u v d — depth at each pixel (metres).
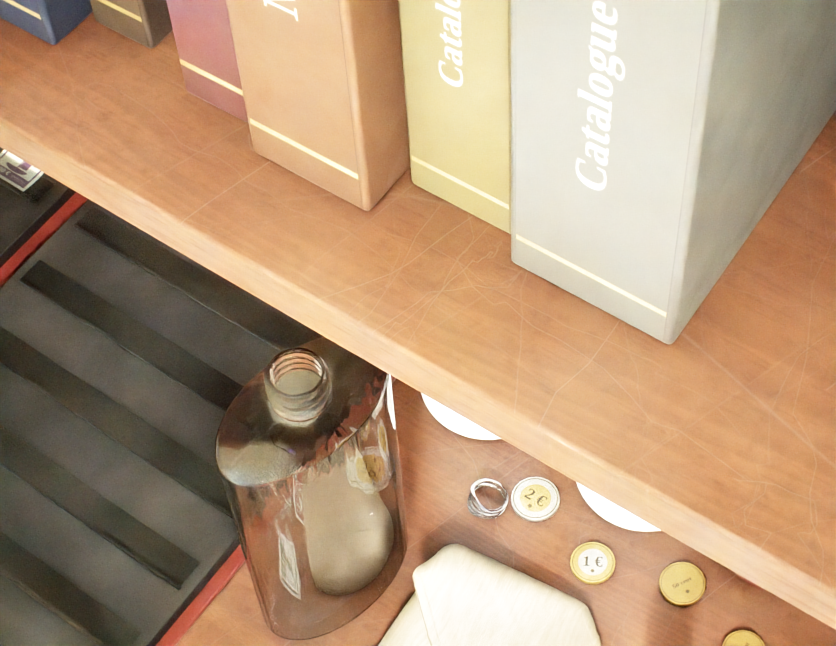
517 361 0.482
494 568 0.792
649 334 0.484
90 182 0.541
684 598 0.787
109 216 0.936
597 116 0.424
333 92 0.478
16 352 0.882
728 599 0.788
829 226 0.507
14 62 0.568
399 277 0.503
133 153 0.539
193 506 0.819
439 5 0.446
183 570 0.798
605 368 0.479
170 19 0.567
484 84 0.460
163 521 0.815
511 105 0.445
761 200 0.497
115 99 0.554
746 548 0.443
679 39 0.383
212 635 0.790
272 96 0.501
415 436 0.854
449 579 0.786
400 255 0.508
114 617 0.784
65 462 0.838
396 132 0.507
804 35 0.450
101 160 0.538
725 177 0.444
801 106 0.487
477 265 0.504
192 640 0.789
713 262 0.478
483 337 0.488
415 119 0.495
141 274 0.910
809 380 0.473
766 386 0.473
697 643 0.775
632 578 0.798
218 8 0.501
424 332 0.490
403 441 0.852
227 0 0.478
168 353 0.877
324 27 0.456
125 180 0.532
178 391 0.862
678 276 0.454
